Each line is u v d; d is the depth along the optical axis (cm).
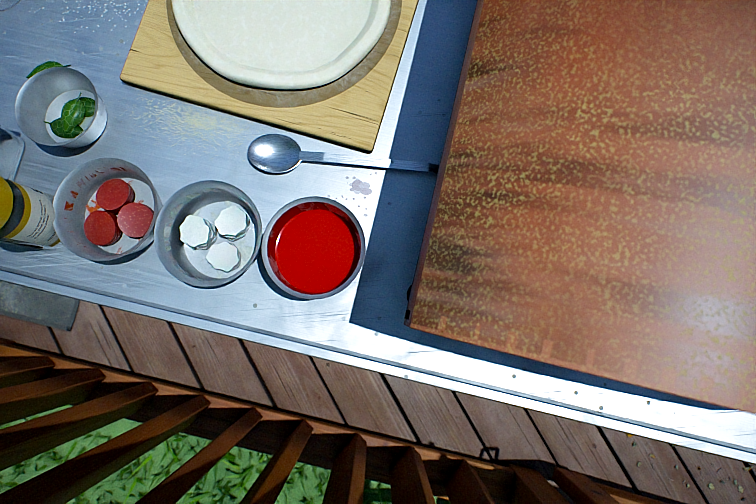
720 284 29.6
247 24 59.8
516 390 56.2
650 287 30.4
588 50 35.0
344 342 56.9
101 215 56.3
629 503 118.7
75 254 58.1
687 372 29.1
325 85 59.4
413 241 58.4
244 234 57.3
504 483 130.7
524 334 32.7
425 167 58.4
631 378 29.8
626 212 31.7
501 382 56.4
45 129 59.3
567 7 36.5
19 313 143.9
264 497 80.1
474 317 34.8
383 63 59.7
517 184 35.4
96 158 59.6
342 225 54.6
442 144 59.9
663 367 29.5
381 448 131.8
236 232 55.6
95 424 109.3
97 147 59.7
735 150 30.7
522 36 38.2
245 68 58.2
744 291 29.4
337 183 59.3
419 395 141.7
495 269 34.8
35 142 59.8
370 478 142.5
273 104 59.0
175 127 60.1
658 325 29.9
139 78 59.4
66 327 143.4
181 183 59.2
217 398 133.5
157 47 59.9
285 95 59.2
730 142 30.9
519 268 33.9
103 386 133.6
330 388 141.9
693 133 31.4
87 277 57.7
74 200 56.5
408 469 117.0
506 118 37.2
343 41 59.6
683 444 51.2
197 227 55.7
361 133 58.6
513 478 130.9
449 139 44.0
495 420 140.8
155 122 60.2
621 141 32.7
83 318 144.2
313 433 132.2
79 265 57.9
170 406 133.0
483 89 39.3
